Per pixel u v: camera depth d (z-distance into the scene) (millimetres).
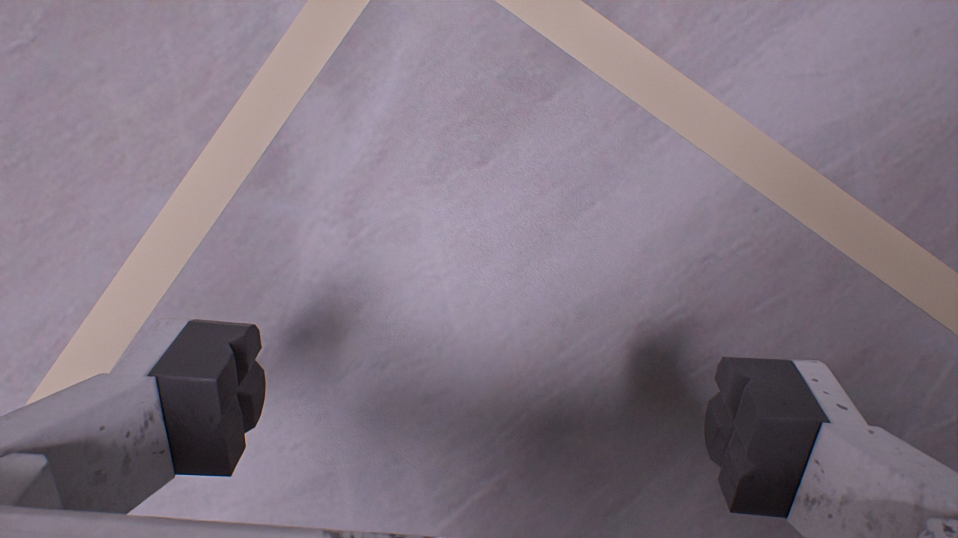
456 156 193
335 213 193
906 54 193
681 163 193
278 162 193
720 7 193
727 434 106
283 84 193
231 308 193
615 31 193
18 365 193
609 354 194
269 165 193
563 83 193
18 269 193
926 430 194
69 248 193
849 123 193
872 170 193
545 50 193
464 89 193
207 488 194
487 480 194
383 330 193
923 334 194
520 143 193
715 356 194
